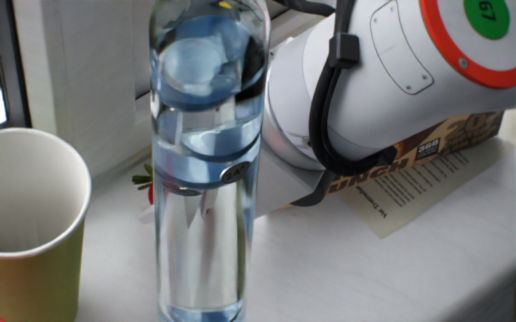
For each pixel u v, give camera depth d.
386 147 0.728
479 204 0.941
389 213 0.933
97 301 0.883
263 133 0.750
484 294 0.905
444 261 0.913
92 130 0.888
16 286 0.776
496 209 0.940
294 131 0.724
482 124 0.943
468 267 0.911
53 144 0.786
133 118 0.912
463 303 0.896
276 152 0.752
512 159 0.966
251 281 0.897
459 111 0.670
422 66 0.636
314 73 0.697
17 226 0.853
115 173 0.942
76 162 0.779
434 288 0.900
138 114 0.921
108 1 0.800
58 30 0.789
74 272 0.807
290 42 0.740
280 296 0.892
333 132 0.707
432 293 0.898
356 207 0.935
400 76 0.649
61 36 0.795
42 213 0.843
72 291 0.827
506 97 0.681
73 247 0.775
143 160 0.951
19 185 0.823
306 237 0.919
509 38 0.648
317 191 0.795
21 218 0.848
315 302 0.890
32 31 0.788
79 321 0.874
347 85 0.678
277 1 0.715
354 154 0.725
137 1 0.850
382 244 0.919
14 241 0.863
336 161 0.726
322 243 0.917
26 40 0.798
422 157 0.940
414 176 0.953
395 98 0.662
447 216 0.934
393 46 0.644
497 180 0.954
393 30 0.642
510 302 1.119
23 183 0.822
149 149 0.953
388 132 0.693
